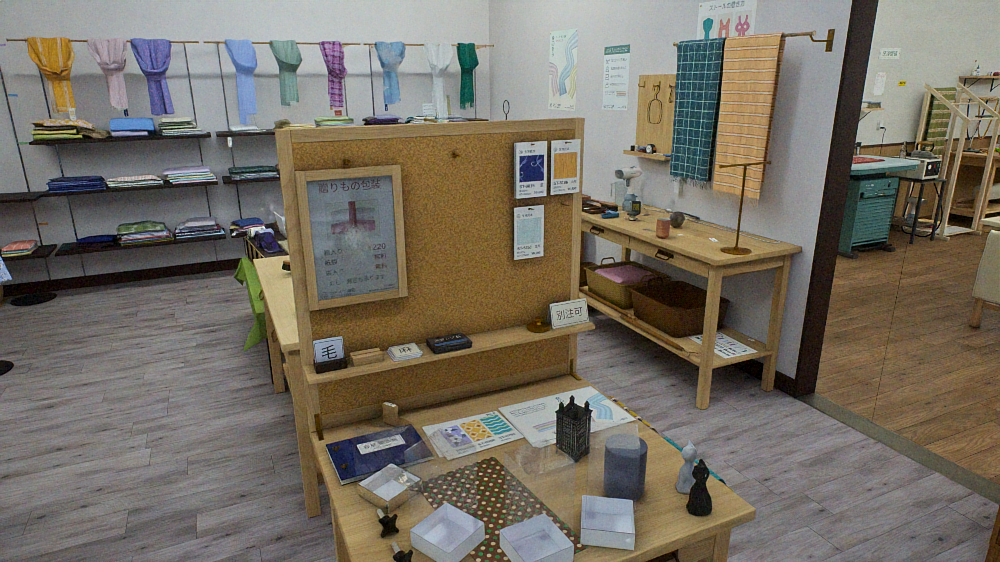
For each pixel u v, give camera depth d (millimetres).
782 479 2603
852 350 3815
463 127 1555
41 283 5028
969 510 2405
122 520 2403
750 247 3073
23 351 3936
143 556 2219
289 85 5136
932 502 2452
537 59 5229
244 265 4144
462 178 1592
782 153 3136
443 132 1537
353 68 5579
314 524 2370
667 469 1440
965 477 2599
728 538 1343
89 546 2270
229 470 2705
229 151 5345
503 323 1764
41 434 3000
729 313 3618
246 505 2480
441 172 1564
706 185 3647
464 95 5788
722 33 3380
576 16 4622
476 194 1621
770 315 3225
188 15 4954
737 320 3568
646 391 3345
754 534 2292
